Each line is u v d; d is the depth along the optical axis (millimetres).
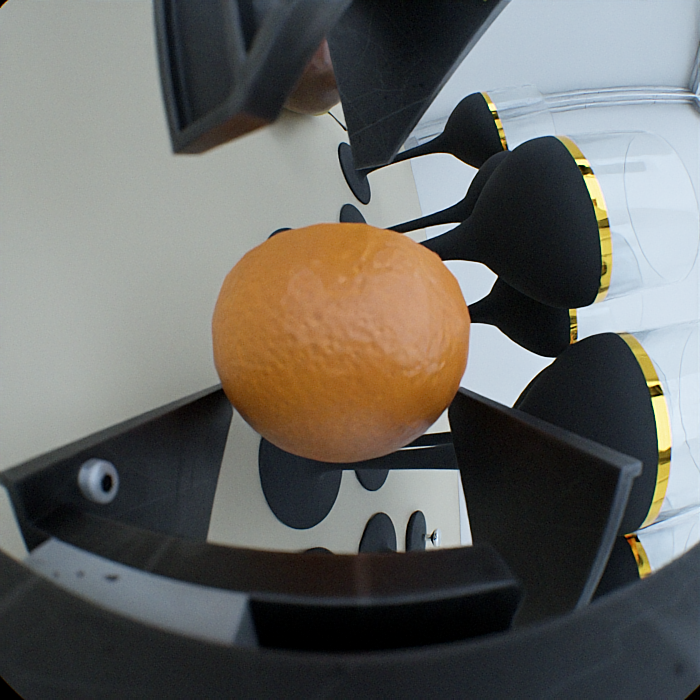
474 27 59
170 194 116
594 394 88
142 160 102
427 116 710
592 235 99
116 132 89
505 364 590
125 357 92
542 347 200
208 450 77
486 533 65
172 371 109
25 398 58
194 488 66
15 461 51
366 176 363
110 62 78
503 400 579
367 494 233
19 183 55
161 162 111
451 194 704
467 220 149
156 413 55
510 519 55
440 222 270
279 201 193
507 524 56
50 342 68
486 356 610
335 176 285
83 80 69
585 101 542
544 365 555
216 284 137
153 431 51
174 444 59
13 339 56
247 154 167
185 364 115
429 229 714
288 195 204
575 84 529
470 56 516
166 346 108
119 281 93
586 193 95
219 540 109
